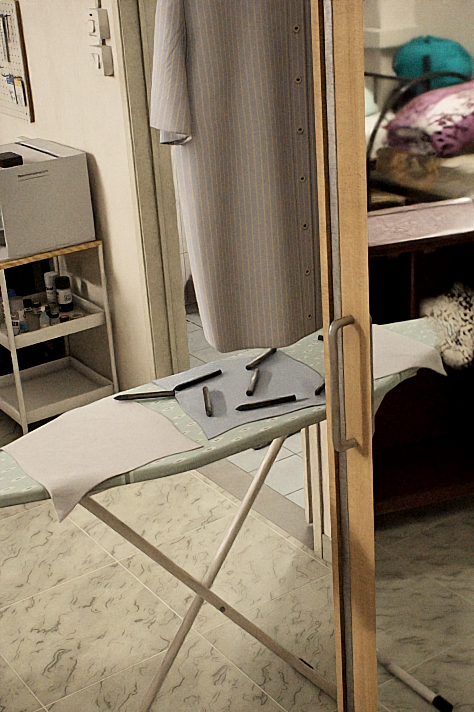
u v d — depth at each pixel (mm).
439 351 1650
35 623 3034
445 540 1760
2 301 3935
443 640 1835
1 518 3556
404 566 1870
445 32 1469
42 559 3322
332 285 1828
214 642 2909
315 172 1981
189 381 2241
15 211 3655
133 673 2815
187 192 1852
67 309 4079
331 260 1812
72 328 3899
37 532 3464
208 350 4718
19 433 4107
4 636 2989
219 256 1896
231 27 1802
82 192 3773
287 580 3144
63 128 3900
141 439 2044
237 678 2772
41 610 3087
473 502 1679
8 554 3359
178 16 1737
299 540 3330
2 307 3949
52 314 3953
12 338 3758
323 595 3068
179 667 2825
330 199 1768
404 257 1658
